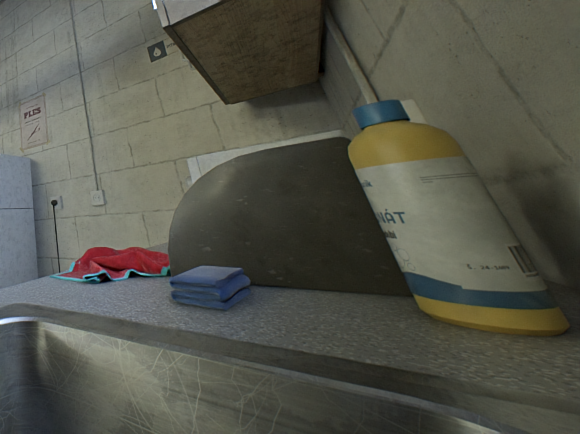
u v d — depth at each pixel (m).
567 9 0.210
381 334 0.226
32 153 2.198
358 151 0.292
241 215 0.416
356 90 0.751
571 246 0.285
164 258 0.531
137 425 0.228
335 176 0.359
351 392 0.162
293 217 0.378
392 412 0.152
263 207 0.401
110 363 0.254
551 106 0.250
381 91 0.596
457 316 0.230
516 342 0.201
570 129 0.242
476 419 0.135
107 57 1.901
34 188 2.109
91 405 0.256
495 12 0.269
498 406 0.139
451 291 0.233
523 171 0.308
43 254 1.929
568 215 0.275
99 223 1.694
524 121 0.283
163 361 0.228
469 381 0.157
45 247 1.930
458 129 0.391
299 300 0.319
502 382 0.160
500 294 0.217
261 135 1.251
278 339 0.230
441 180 0.246
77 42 2.114
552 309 0.209
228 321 0.274
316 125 1.137
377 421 0.154
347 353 0.202
